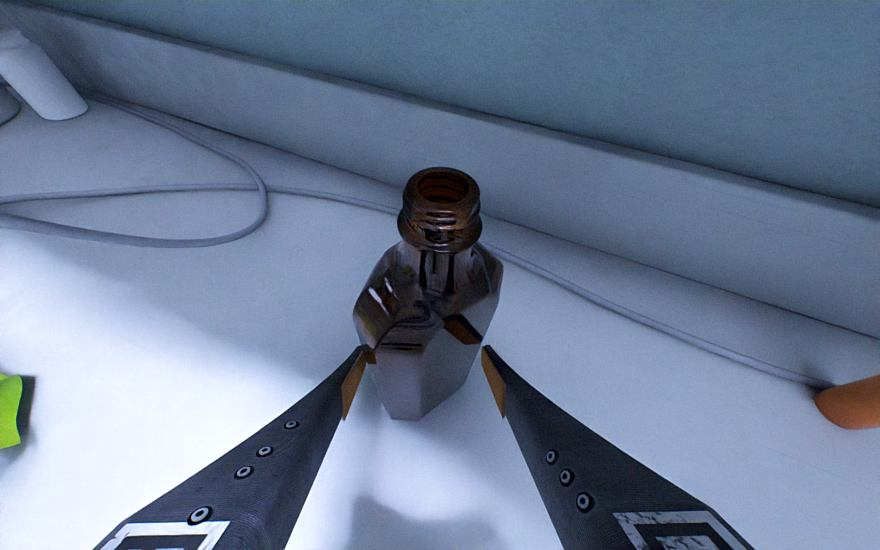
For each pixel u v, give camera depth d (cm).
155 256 25.3
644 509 5.5
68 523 14.9
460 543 15.2
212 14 28.7
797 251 21.5
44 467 16.2
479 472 17.0
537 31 20.1
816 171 19.5
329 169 34.0
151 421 17.8
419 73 25.0
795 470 17.9
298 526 15.3
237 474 6.3
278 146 35.4
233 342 21.0
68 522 14.9
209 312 22.3
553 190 25.6
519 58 21.5
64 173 31.3
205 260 25.3
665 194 22.3
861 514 16.7
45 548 14.3
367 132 28.9
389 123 27.3
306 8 24.9
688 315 24.3
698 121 20.1
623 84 20.2
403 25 23.0
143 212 28.4
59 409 17.9
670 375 21.1
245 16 27.6
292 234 27.6
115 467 16.4
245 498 5.8
